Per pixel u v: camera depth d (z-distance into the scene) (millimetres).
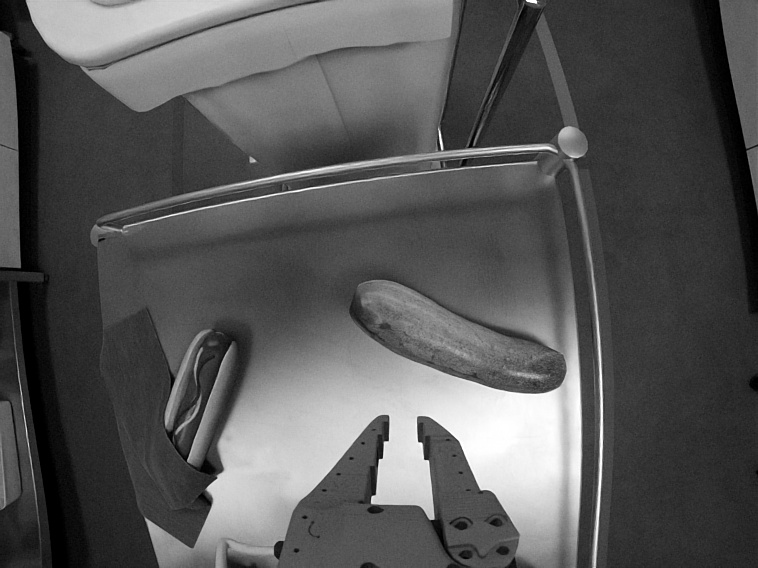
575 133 257
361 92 533
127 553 1206
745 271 1090
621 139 1128
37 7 273
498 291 308
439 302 311
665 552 1087
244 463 318
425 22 323
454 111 1162
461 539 90
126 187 1225
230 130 594
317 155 770
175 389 291
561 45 1144
